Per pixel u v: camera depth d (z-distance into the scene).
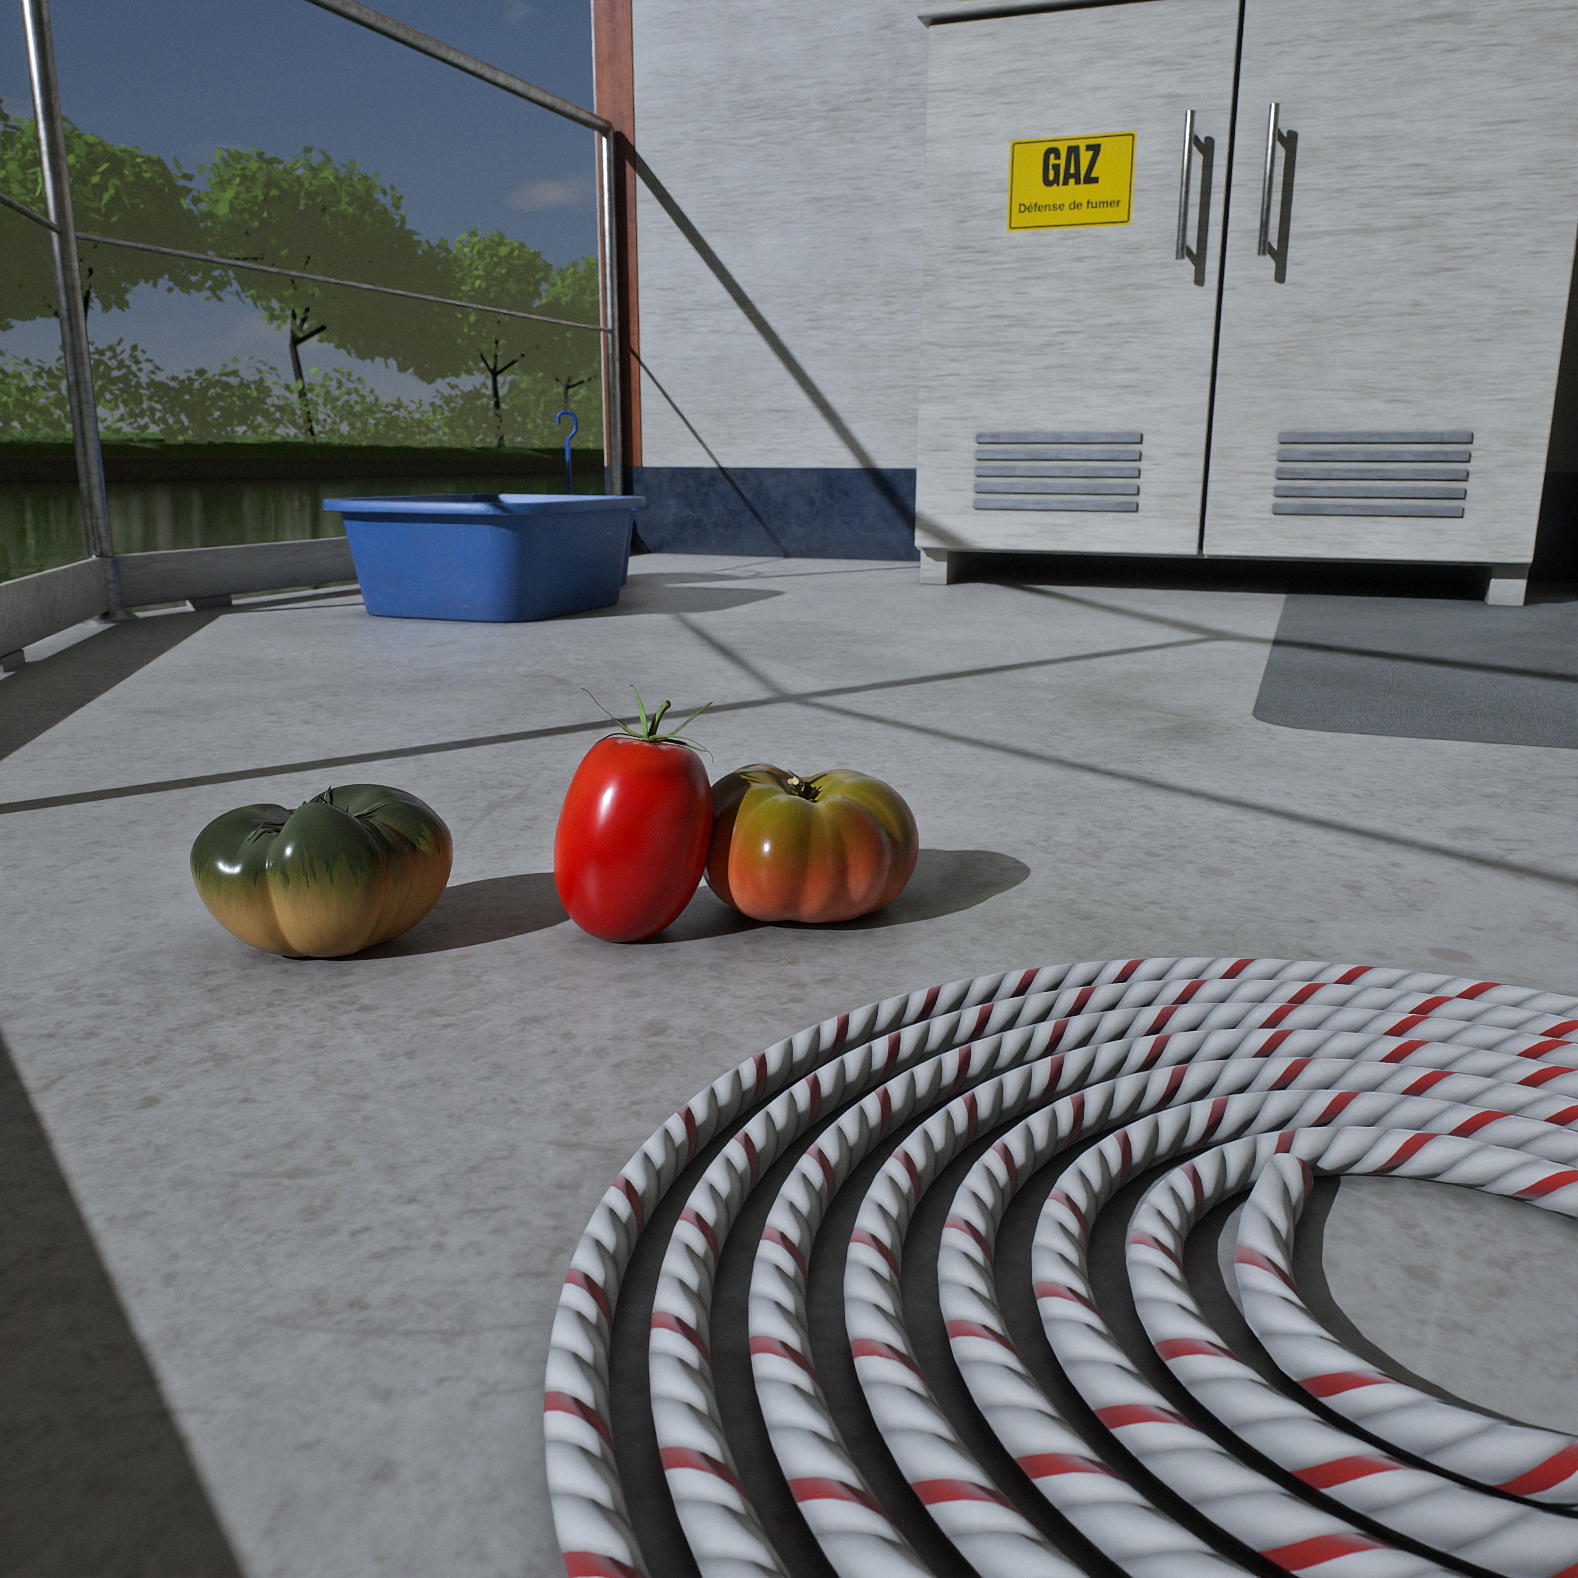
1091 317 1.759
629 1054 0.414
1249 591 1.870
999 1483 0.241
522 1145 0.359
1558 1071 0.379
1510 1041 0.402
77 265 1.401
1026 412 1.816
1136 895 0.567
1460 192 1.583
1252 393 1.711
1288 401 1.699
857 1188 0.339
